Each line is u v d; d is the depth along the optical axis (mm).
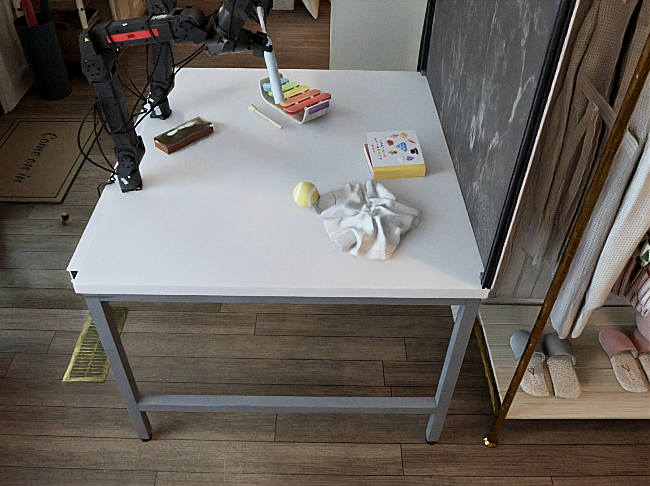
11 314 2198
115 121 1443
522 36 1139
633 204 1182
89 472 1738
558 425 1891
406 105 1986
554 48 951
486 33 1386
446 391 1633
